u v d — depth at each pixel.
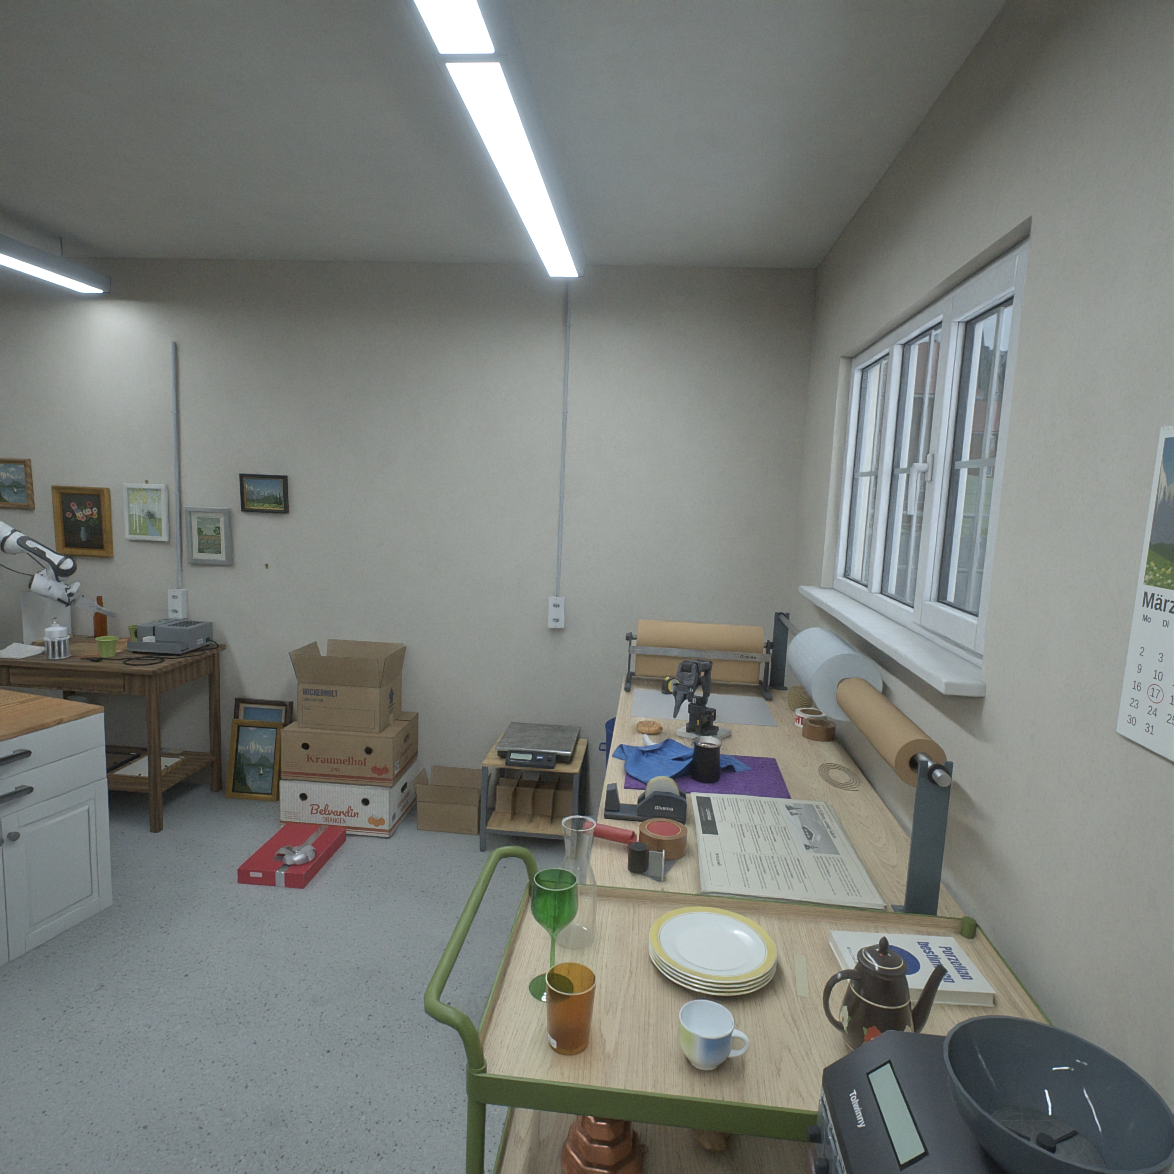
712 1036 1.067
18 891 2.537
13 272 3.807
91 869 2.792
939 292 1.949
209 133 2.335
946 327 1.867
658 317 3.528
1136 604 1.030
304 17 1.726
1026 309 1.407
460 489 3.720
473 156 2.418
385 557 3.800
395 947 2.701
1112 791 1.072
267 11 1.709
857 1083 0.817
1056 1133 0.712
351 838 3.507
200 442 3.820
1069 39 1.305
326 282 3.660
